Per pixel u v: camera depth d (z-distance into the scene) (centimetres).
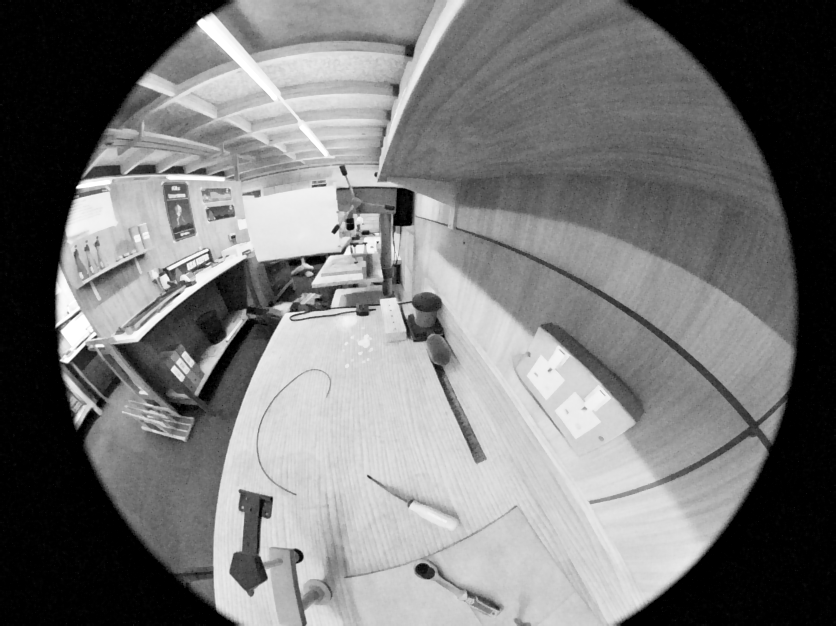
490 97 5.2
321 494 17.6
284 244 157.2
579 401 13.4
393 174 30.8
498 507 18.0
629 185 8.4
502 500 19.0
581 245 15.4
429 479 22.7
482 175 25.1
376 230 424.3
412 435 29.7
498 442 28.6
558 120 5.4
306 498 16.3
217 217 122.4
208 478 36.8
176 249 71.7
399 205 75.5
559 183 15.7
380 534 14.1
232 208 146.8
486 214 31.1
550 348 17.4
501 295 31.0
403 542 13.4
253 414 25.8
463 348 43.8
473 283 39.8
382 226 80.5
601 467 11.3
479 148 13.2
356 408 33.2
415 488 21.2
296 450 22.9
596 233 13.3
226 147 104.1
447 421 32.7
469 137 11.0
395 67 63.2
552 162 11.8
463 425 31.9
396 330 50.6
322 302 140.5
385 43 36.7
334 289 266.3
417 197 73.2
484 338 37.7
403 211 77.0
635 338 10.6
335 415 31.0
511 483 21.4
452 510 18.1
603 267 13.4
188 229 82.3
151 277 46.3
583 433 12.3
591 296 15.2
